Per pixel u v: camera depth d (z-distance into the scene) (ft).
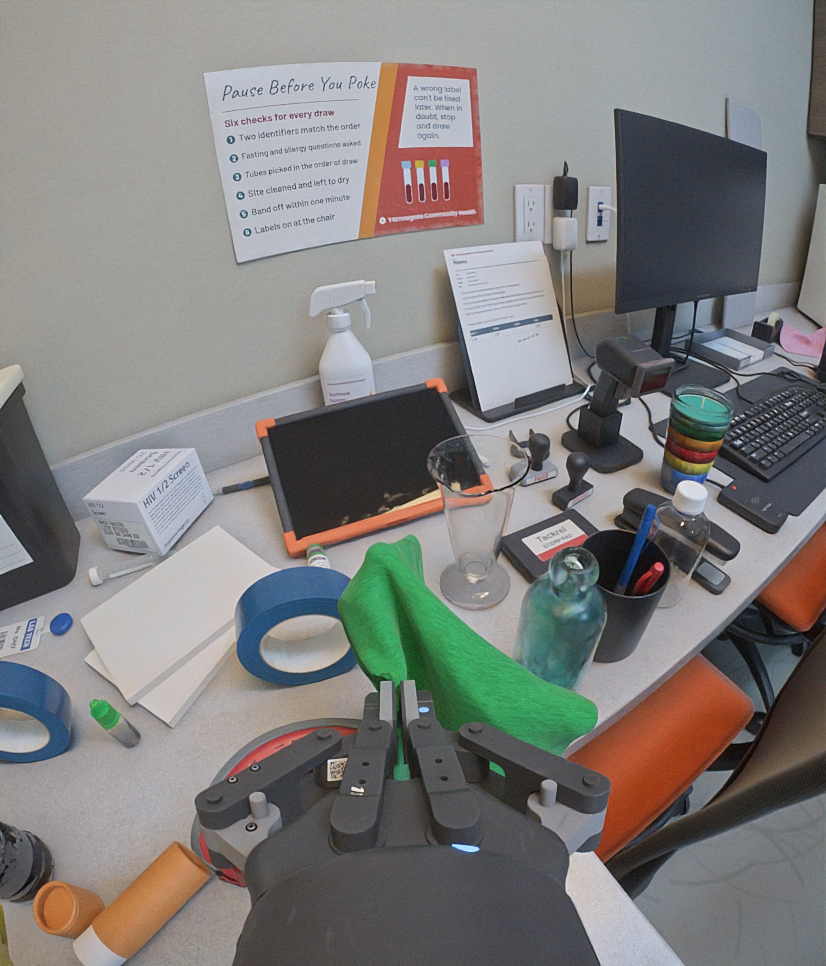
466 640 0.688
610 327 3.192
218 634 1.441
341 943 0.166
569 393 2.677
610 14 1.907
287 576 1.176
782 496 1.763
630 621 1.144
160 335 1.952
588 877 0.808
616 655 1.249
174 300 1.903
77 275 1.632
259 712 1.254
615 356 1.781
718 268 2.412
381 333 2.488
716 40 2.253
